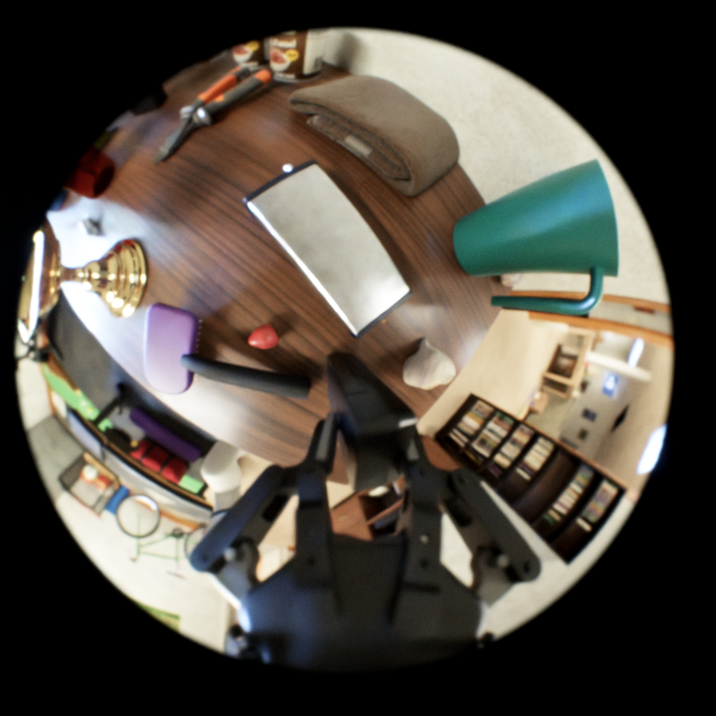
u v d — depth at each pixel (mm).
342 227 115
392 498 1363
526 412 2373
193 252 110
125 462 354
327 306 159
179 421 773
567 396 1618
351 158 114
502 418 1000
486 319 222
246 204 91
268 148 91
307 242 113
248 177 99
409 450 72
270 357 160
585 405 2177
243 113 60
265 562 1556
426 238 161
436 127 75
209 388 151
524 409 2146
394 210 143
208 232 108
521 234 85
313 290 151
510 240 99
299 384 152
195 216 98
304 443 202
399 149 88
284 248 113
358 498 1262
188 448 769
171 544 677
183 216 94
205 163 78
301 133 91
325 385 184
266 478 59
